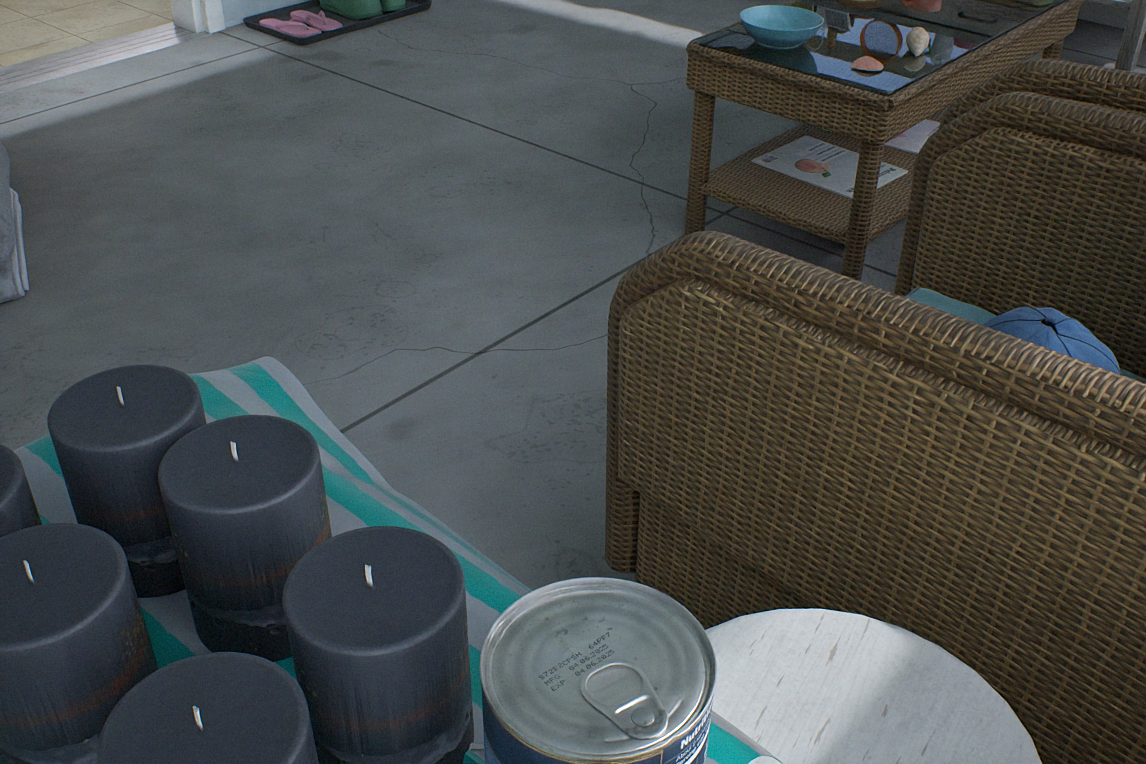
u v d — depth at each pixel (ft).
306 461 1.762
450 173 9.299
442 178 9.216
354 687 1.477
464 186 9.093
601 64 11.551
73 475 1.833
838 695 2.969
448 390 6.738
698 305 3.832
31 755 1.557
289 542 1.740
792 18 7.665
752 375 3.765
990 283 5.361
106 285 7.732
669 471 4.301
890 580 3.647
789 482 3.828
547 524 5.768
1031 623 3.283
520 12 13.013
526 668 1.383
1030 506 3.132
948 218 5.398
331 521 2.121
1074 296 5.063
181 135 9.927
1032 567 3.205
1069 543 3.081
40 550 1.595
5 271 7.492
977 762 2.795
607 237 8.385
